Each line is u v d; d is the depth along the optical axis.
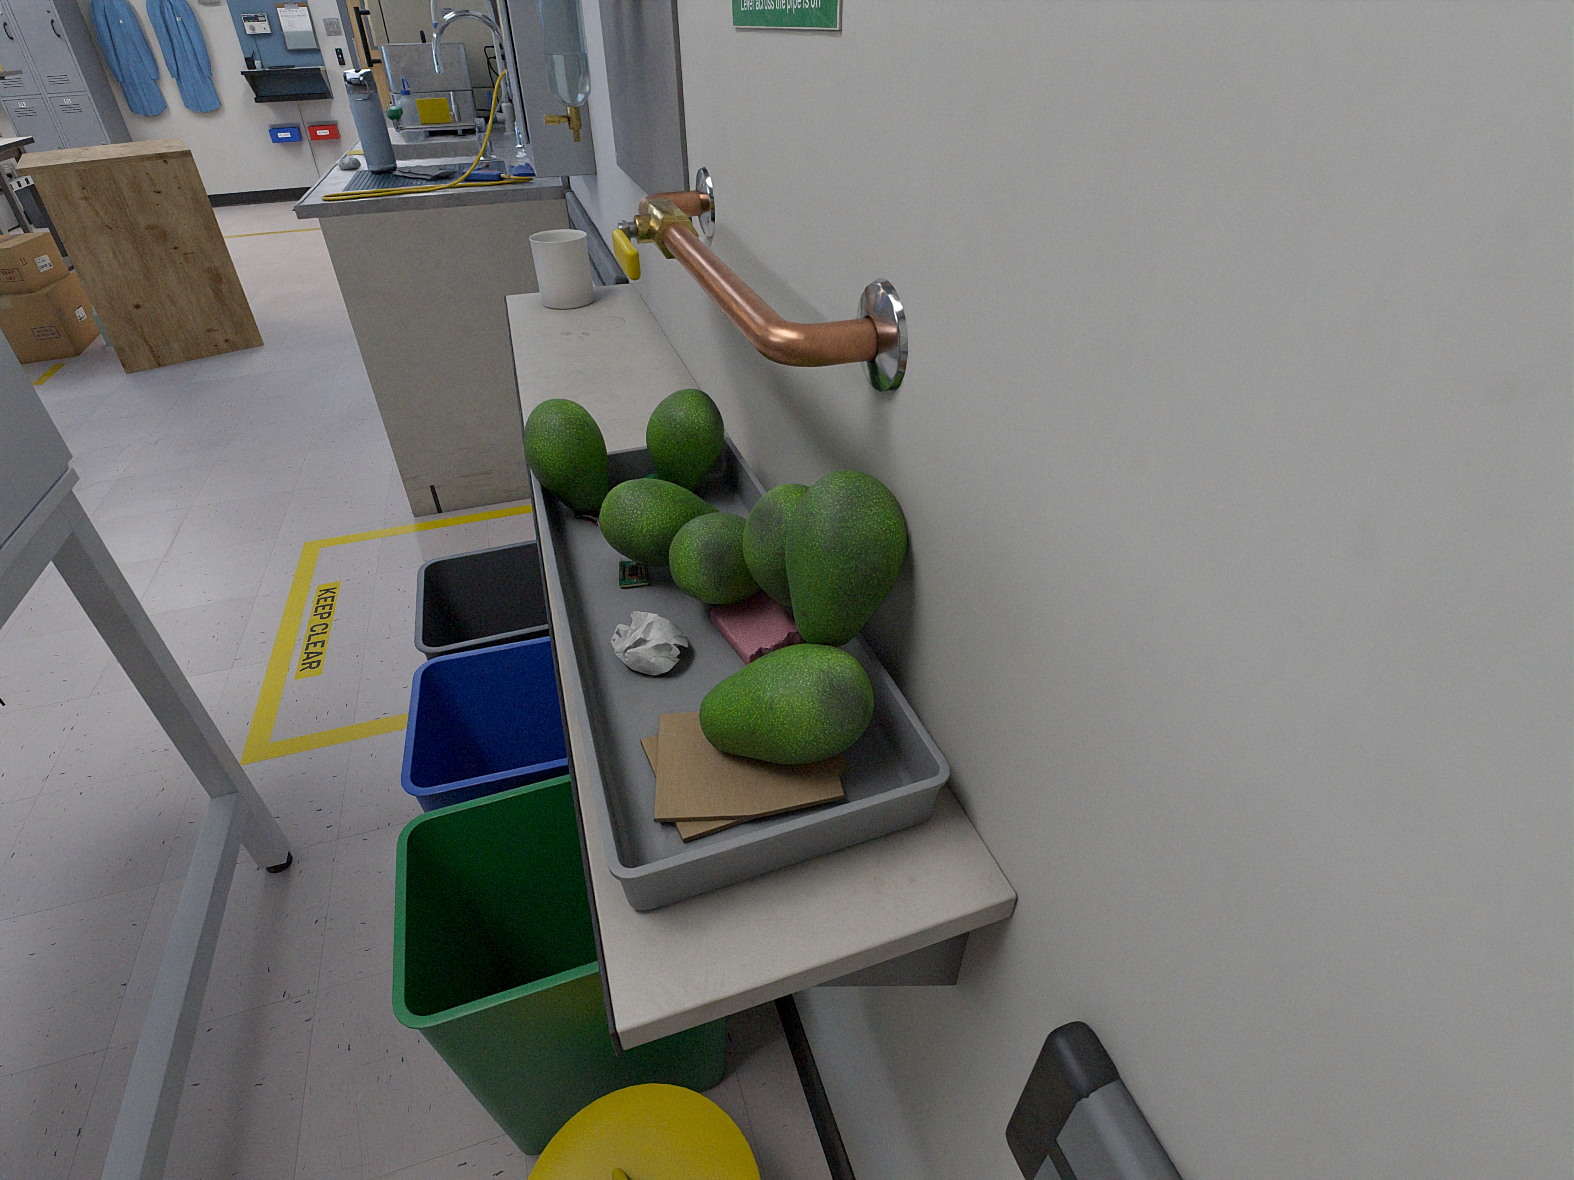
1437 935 0.181
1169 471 0.237
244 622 1.983
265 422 2.968
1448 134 0.147
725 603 0.536
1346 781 0.198
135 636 1.073
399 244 1.979
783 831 0.370
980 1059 0.477
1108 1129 0.308
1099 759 0.300
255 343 3.652
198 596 2.072
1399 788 0.184
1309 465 0.191
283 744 1.650
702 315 0.817
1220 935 0.253
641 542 0.547
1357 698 0.191
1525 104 0.134
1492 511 0.154
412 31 3.085
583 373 0.943
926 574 0.418
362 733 1.678
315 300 4.260
